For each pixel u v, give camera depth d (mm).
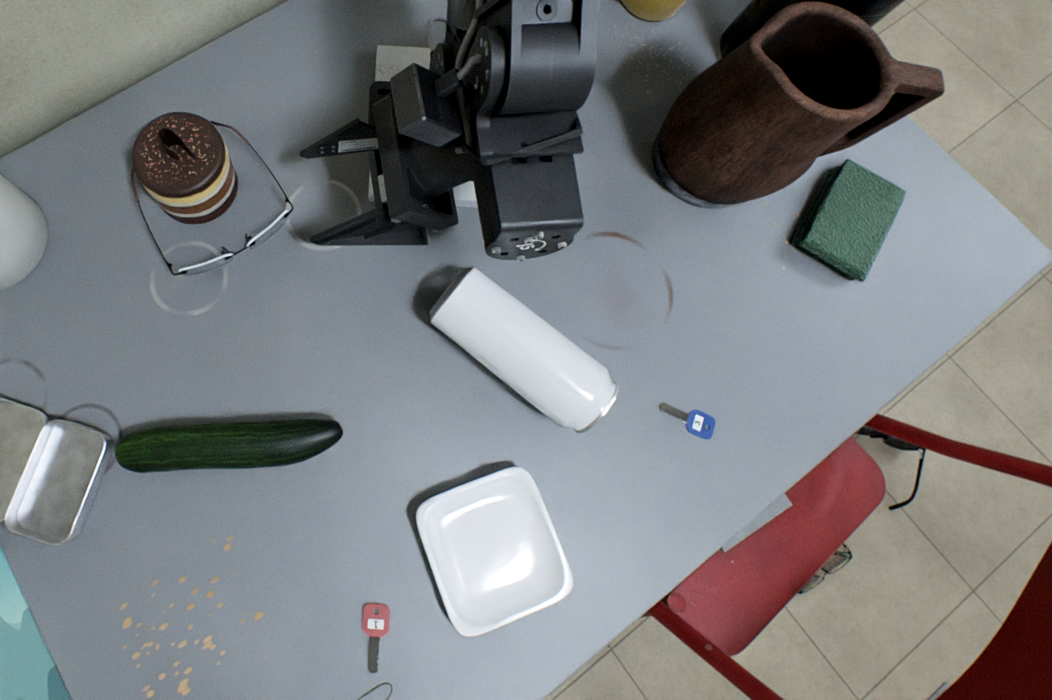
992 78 1510
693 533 521
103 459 519
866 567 1180
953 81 1506
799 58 522
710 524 523
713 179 544
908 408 1270
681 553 516
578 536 519
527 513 515
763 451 541
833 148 547
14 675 483
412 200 483
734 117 494
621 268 591
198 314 574
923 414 1266
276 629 497
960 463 1238
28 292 578
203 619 498
